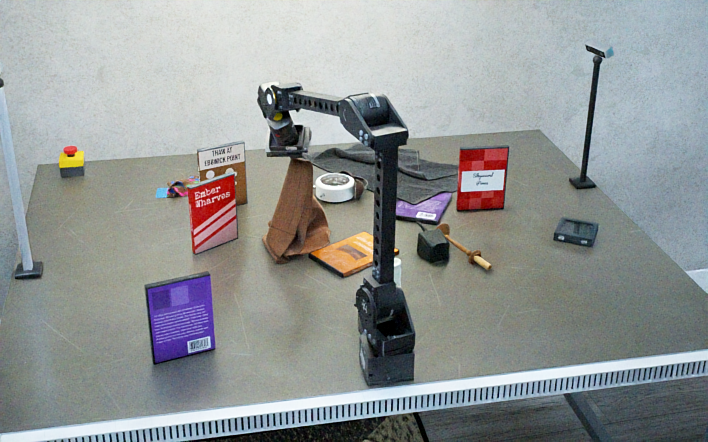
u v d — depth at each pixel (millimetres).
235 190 2439
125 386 1928
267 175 2867
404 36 3206
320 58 3169
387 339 1906
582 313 2189
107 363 1998
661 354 2045
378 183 1817
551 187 2807
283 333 2105
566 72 3411
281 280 2311
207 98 3137
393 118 1817
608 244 2491
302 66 3166
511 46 3315
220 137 3207
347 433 3168
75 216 2611
